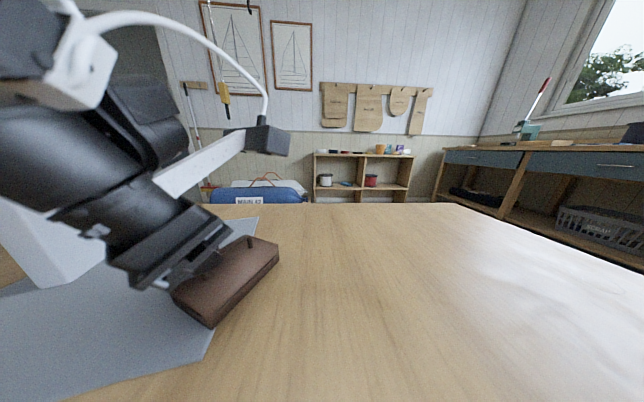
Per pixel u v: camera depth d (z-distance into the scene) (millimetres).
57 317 173
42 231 194
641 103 1069
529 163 1238
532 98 1617
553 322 180
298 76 1735
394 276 241
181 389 124
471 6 1639
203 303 156
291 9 1547
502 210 1429
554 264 275
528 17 1645
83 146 92
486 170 2048
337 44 1671
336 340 158
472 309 193
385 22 1635
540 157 1178
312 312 185
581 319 184
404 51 1736
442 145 2146
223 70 1669
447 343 158
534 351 153
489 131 2012
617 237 1031
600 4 1254
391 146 1985
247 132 166
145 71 2730
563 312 192
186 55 1615
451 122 2045
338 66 1741
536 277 245
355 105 1893
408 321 178
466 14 1659
